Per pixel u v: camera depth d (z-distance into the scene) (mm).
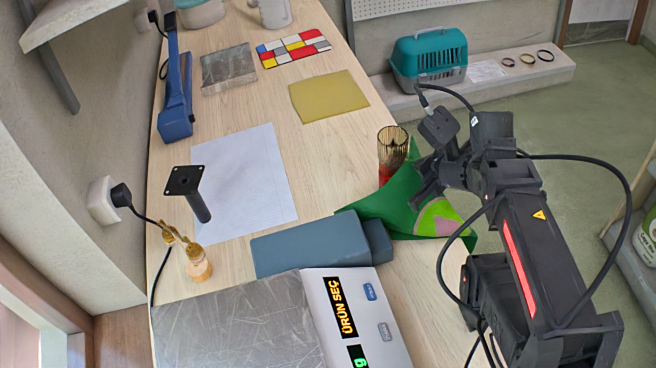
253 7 1411
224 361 501
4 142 400
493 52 2229
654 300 1212
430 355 595
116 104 853
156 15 1134
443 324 625
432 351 598
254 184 850
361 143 897
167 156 934
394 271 697
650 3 2242
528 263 317
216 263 735
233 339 522
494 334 438
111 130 795
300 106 992
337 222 669
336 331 545
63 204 522
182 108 940
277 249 646
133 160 902
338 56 1126
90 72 718
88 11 422
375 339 560
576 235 1573
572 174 1785
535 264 333
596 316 270
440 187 623
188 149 941
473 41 2164
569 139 1932
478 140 516
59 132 550
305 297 558
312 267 621
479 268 520
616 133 1935
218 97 1060
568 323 262
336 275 618
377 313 596
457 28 2068
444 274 683
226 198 832
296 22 1287
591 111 2060
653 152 1116
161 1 1492
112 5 432
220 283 708
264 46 1199
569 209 1662
